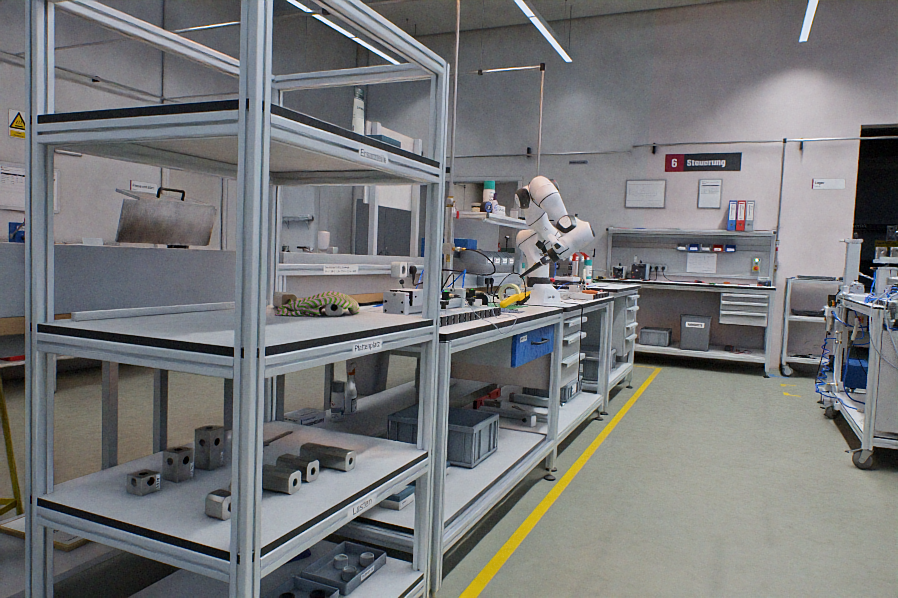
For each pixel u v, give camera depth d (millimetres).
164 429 2739
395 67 1875
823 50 6853
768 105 7084
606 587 2185
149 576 2137
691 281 7477
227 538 1261
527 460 2889
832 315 4722
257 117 1143
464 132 8543
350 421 3337
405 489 2263
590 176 7898
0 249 1460
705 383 6089
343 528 2121
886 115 6650
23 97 5014
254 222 1153
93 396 4607
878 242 10832
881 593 2219
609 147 7792
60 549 1820
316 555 1985
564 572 2278
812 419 4784
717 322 7382
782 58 7011
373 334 1557
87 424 3892
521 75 8198
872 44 6675
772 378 6519
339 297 1807
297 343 1290
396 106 8935
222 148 1611
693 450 3854
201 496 1468
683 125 7444
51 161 1409
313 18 8212
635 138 7665
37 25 1364
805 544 2592
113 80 5708
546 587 2169
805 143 6955
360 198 9228
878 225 10274
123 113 1273
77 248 1628
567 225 2812
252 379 1174
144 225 2030
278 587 1723
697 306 7462
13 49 4925
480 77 8421
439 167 1831
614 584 2207
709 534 2651
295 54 7936
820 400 5391
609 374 4669
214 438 1647
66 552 1809
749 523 2783
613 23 7714
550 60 8040
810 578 2306
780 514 2899
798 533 2697
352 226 9301
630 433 4183
